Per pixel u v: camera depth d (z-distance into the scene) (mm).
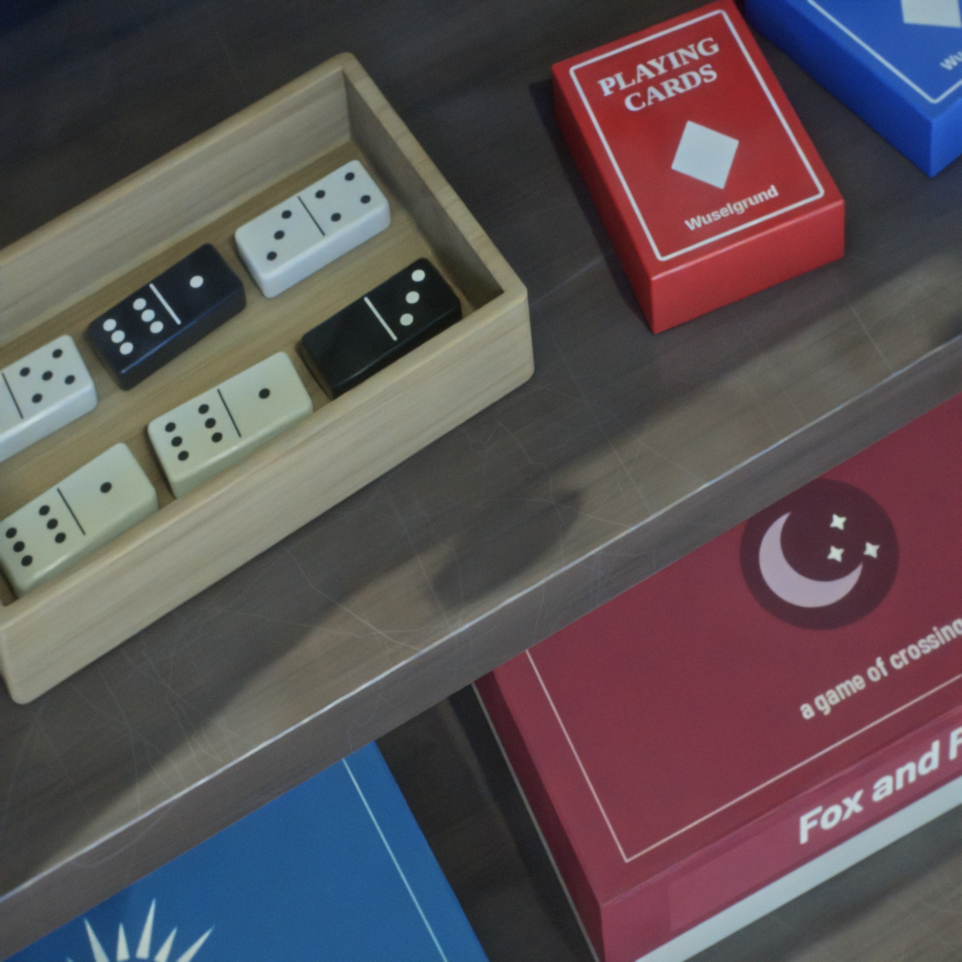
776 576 970
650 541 661
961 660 933
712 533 673
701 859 900
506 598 646
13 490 686
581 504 662
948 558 964
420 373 664
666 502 659
